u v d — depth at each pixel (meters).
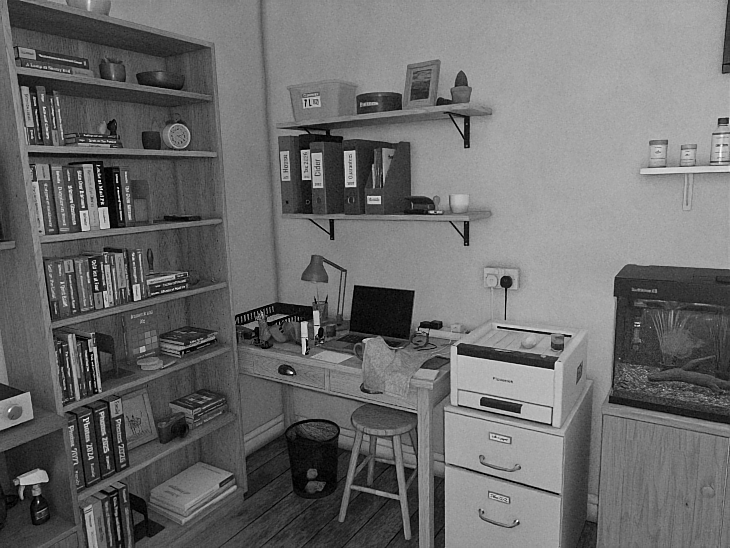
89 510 1.835
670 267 1.831
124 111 2.120
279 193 2.900
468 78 2.245
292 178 2.509
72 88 1.796
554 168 2.121
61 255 1.952
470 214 2.129
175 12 2.332
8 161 1.599
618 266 2.055
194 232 2.338
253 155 2.790
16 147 1.561
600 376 2.158
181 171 2.318
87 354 1.789
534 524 1.833
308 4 2.604
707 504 1.635
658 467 1.700
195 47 2.101
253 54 2.739
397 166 2.344
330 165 2.404
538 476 1.796
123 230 1.858
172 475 2.446
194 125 2.228
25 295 1.680
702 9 1.786
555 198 2.137
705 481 1.627
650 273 1.734
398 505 2.419
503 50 2.150
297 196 2.549
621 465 1.753
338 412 2.934
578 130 2.051
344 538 2.207
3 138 1.592
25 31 1.799
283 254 2.958
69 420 1.762
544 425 1.779
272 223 2.949
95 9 1.741
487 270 2.303
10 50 1.512
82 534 1.672
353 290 2.500
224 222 2.230
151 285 2.008
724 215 1.847
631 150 1.966
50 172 1.664
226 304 2.305
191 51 2.162
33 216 1.595
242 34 2.667
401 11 2.354
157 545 2.077
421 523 2.045
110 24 1.772
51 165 1.657
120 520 1.949
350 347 2.265
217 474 2.423
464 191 2.336
